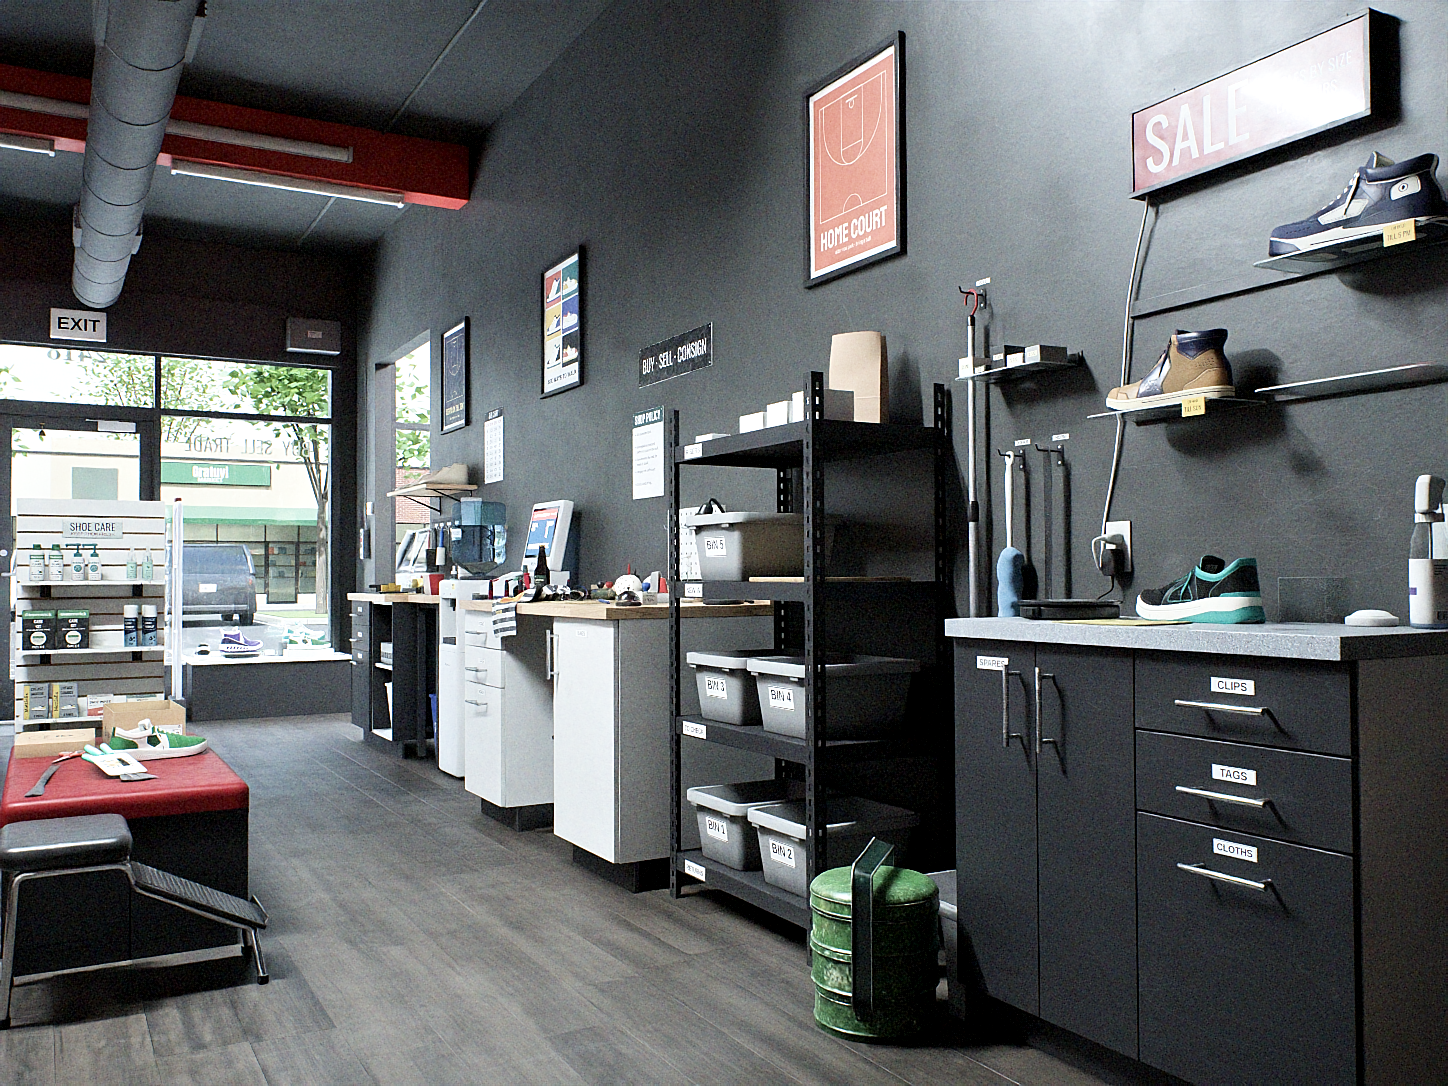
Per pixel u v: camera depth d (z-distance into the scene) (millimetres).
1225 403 2403
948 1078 2356
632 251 5033
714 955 3126
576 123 5572
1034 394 2987
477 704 4731
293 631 8840
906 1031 2537
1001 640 2501
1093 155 2824
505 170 6426
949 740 3257
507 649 4642
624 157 5108
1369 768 1852
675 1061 2445
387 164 6743
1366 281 2239
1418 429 2153
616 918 3468
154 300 8535
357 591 9368
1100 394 2800
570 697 4015
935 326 3320
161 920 3151
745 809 3405
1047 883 2382
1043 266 2963
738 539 3452
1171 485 2623
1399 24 2188
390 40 5593
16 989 2894
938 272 3310
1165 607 2418
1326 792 1867
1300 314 2356
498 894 3736
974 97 3187
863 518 3605
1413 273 2162
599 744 3804
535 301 6021
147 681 5672
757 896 3262
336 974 2991
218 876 3222
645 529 4906
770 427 3220
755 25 4173
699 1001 2789
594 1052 2493
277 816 4974
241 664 8430
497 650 4661
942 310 3295
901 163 3433
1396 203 2060
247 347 8840
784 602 3938
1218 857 2037
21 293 8127
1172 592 2413
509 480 6338
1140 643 2153
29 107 5844
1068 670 2337
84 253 6920
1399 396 2183
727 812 3432
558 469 5738
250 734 7582
